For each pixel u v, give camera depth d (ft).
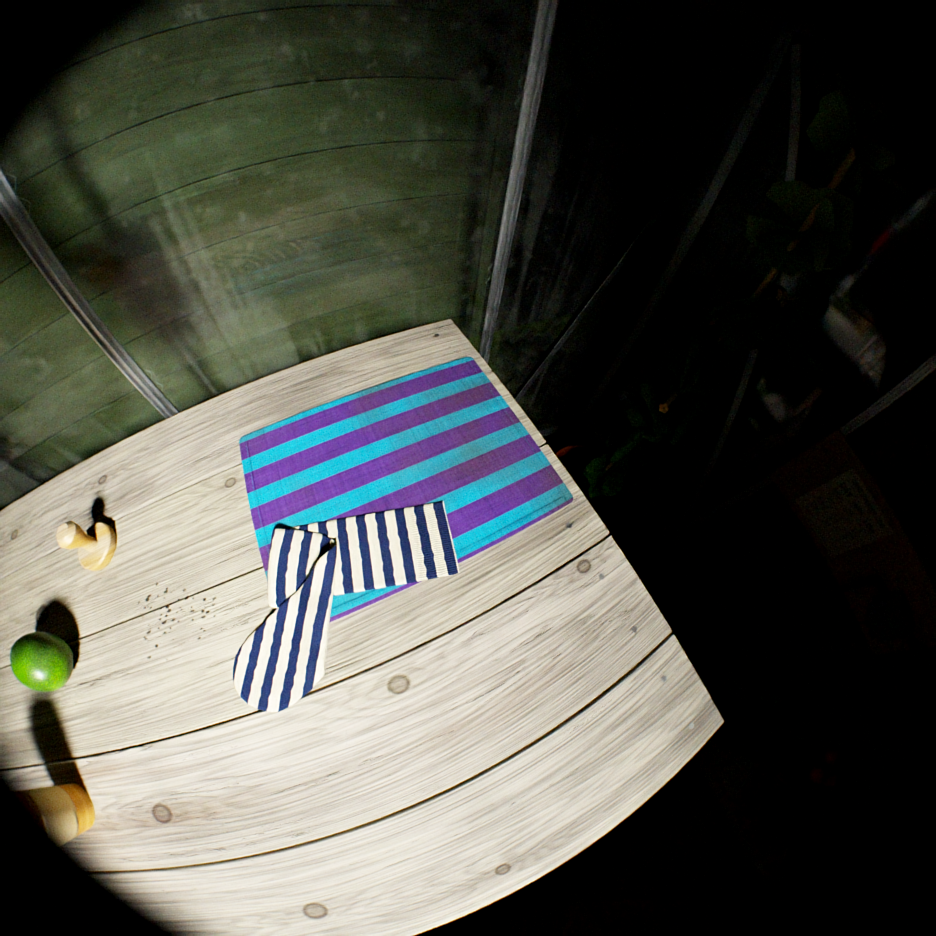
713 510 2.973
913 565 1.095
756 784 1.996
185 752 0.601
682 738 0.748
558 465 1.265
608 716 0.802
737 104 1.030
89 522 0.915
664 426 2.174
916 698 0.800
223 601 0.881
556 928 1.423
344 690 0.801
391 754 0.716
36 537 0.816
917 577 1.060
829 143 0.594
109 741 0.535
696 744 0.731
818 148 0.657
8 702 0.434
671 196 1.611
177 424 1.207
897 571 1.218
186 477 1.086
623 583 1.036
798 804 1.511
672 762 0.706
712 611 2.469
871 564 1.430
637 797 0.650
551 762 0.726
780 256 1.064
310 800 0.606
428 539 1.054
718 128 1.187
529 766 0.719
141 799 0.465
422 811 0.629
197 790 0.544
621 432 2.730
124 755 0.529
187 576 0.899
